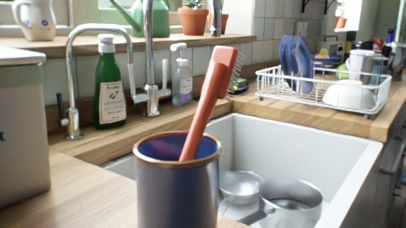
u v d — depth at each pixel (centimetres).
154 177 32.2
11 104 45.2
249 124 107.3
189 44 109.0
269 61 167.3
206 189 33.6
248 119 107.2
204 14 124.0
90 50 78.9
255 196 90.8
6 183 46.4
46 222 43.9
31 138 47.9
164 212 32.7
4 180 46.1
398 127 120.4
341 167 93.6
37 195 50.1
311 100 114.3
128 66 83.2
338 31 262.1
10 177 46.6
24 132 47.1
